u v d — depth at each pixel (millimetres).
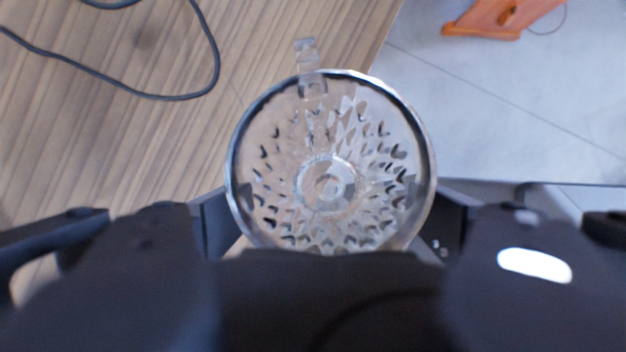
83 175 275
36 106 273
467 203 68
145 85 271
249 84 269
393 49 1148
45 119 274
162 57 270
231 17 267
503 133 1154
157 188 274
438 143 1160
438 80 1150
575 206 471
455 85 1150
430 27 1143
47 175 276
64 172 275
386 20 265
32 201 277
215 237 80
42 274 279
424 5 1140
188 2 267
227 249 89
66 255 57
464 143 1158
